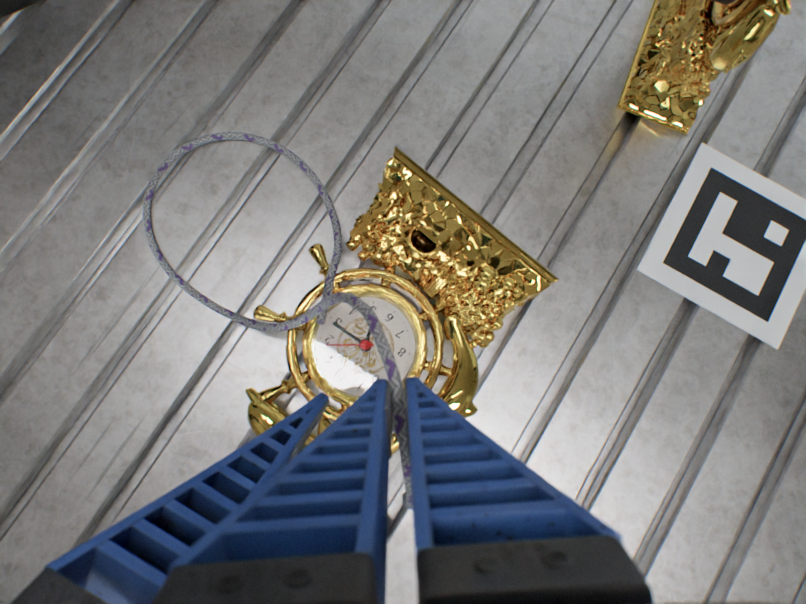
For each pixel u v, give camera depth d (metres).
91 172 0.349
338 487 0.130
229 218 0.361
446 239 0.310
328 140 0.361
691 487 0.338
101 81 0.359
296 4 0.386
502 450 0.137
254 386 0.333
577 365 0.349
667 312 0.354
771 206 0.369
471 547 0.098
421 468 0.130
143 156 0.353
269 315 0.310
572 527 0.107
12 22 0.364
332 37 0.373
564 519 0.109
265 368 0.335
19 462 0.320
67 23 0.364
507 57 0.390
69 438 0.335
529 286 0.305
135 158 0.352
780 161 0.375
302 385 0.301
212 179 0.353
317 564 0.096
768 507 0.338
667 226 0.363
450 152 0.377
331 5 0.376
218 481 0.197
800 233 0.367
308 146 0.359
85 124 0.354
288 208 0.352
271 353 0.337
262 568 0.096
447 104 0.369
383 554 0.123
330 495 0.121
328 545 0.110
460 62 0.375
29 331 0.332
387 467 0.166
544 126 0.383
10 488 0.317
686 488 0.339
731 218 0.367
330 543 0.110
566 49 0.380
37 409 0.325
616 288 0.368
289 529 0.109
